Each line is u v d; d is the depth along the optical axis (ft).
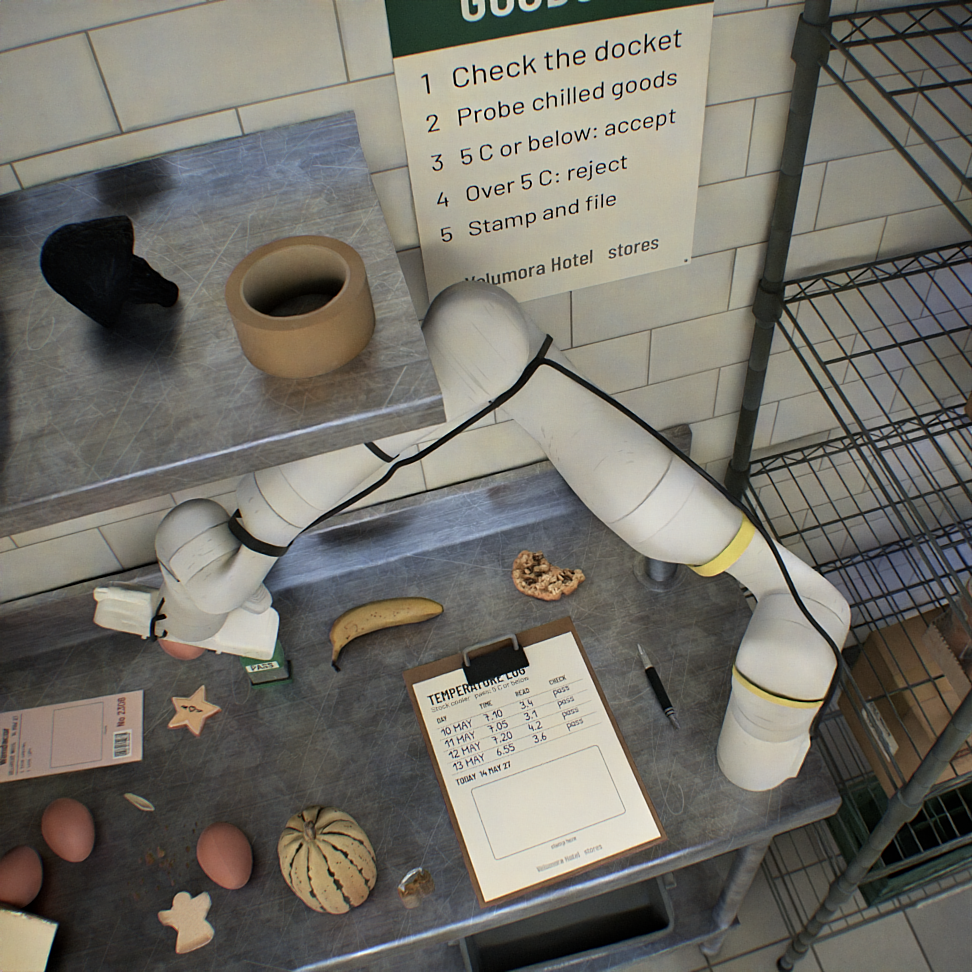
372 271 2.714
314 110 2.961
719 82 3.313
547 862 3.785
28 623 4.205
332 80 2.905
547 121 3.202
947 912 6.422
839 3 3.202
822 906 5.138
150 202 2.935
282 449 2.417
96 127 2.776
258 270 2.523
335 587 4.553
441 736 4.101
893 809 3.938
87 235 2.455
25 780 4.014
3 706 4.216
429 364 2.504
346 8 2.750
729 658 4.299
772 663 3.160
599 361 4.183
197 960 3.590
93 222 2.501
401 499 4.427
